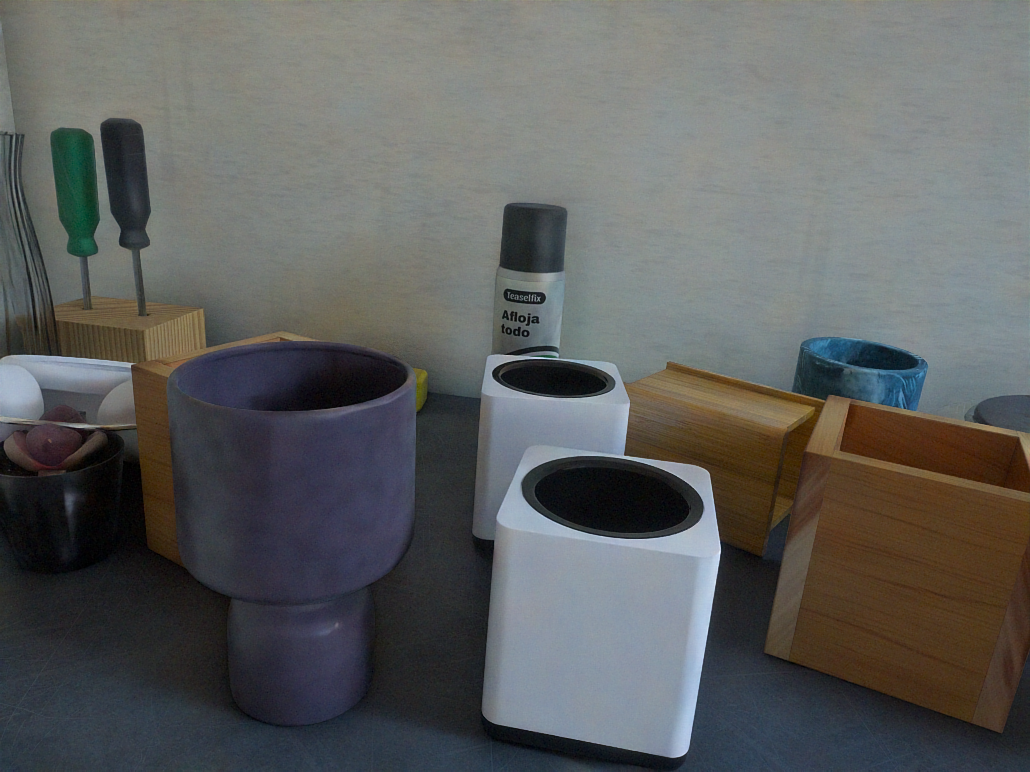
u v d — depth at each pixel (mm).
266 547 259
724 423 443
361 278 670
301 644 291
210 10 624
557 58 588
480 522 423
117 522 413
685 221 607
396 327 678
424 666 340
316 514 259
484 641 360
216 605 373
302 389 332
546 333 573
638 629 271
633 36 574
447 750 296
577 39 582
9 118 679
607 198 613
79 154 598
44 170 693
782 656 360
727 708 328
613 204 613
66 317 616
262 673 295
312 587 267
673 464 330
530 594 275
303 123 638
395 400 269
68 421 394
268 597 265
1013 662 314
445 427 612
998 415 493
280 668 293
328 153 642
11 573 387
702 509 291
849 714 329
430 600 388
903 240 583
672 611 266
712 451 451
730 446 444
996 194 563
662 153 595
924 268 586
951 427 379
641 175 603
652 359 645
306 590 266
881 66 552
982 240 574
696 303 625
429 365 683
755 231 600
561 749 293
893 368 555
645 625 270
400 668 338
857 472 324
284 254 676
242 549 260
